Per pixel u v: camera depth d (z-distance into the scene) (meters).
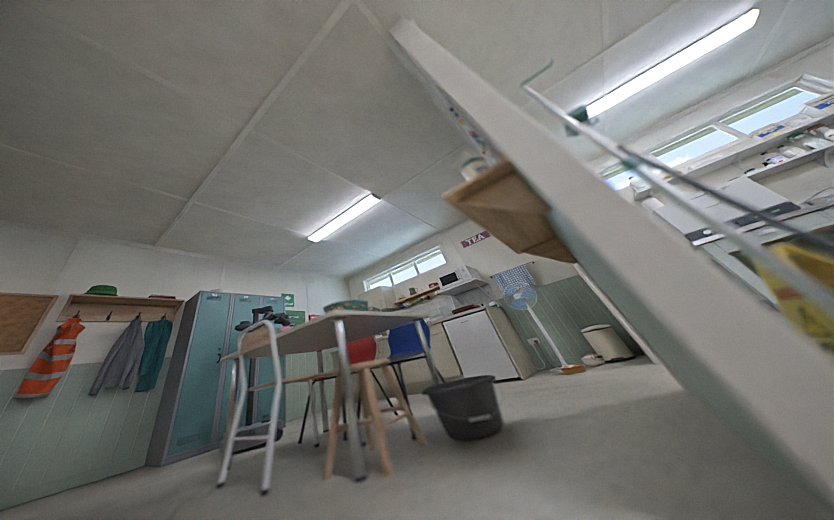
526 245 1.424
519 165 0.657
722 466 0.506
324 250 3.739
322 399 1.867
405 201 3.023
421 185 2.809
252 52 1.438
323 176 2.403
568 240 0.913
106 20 1.216
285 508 0.731
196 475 1.325
